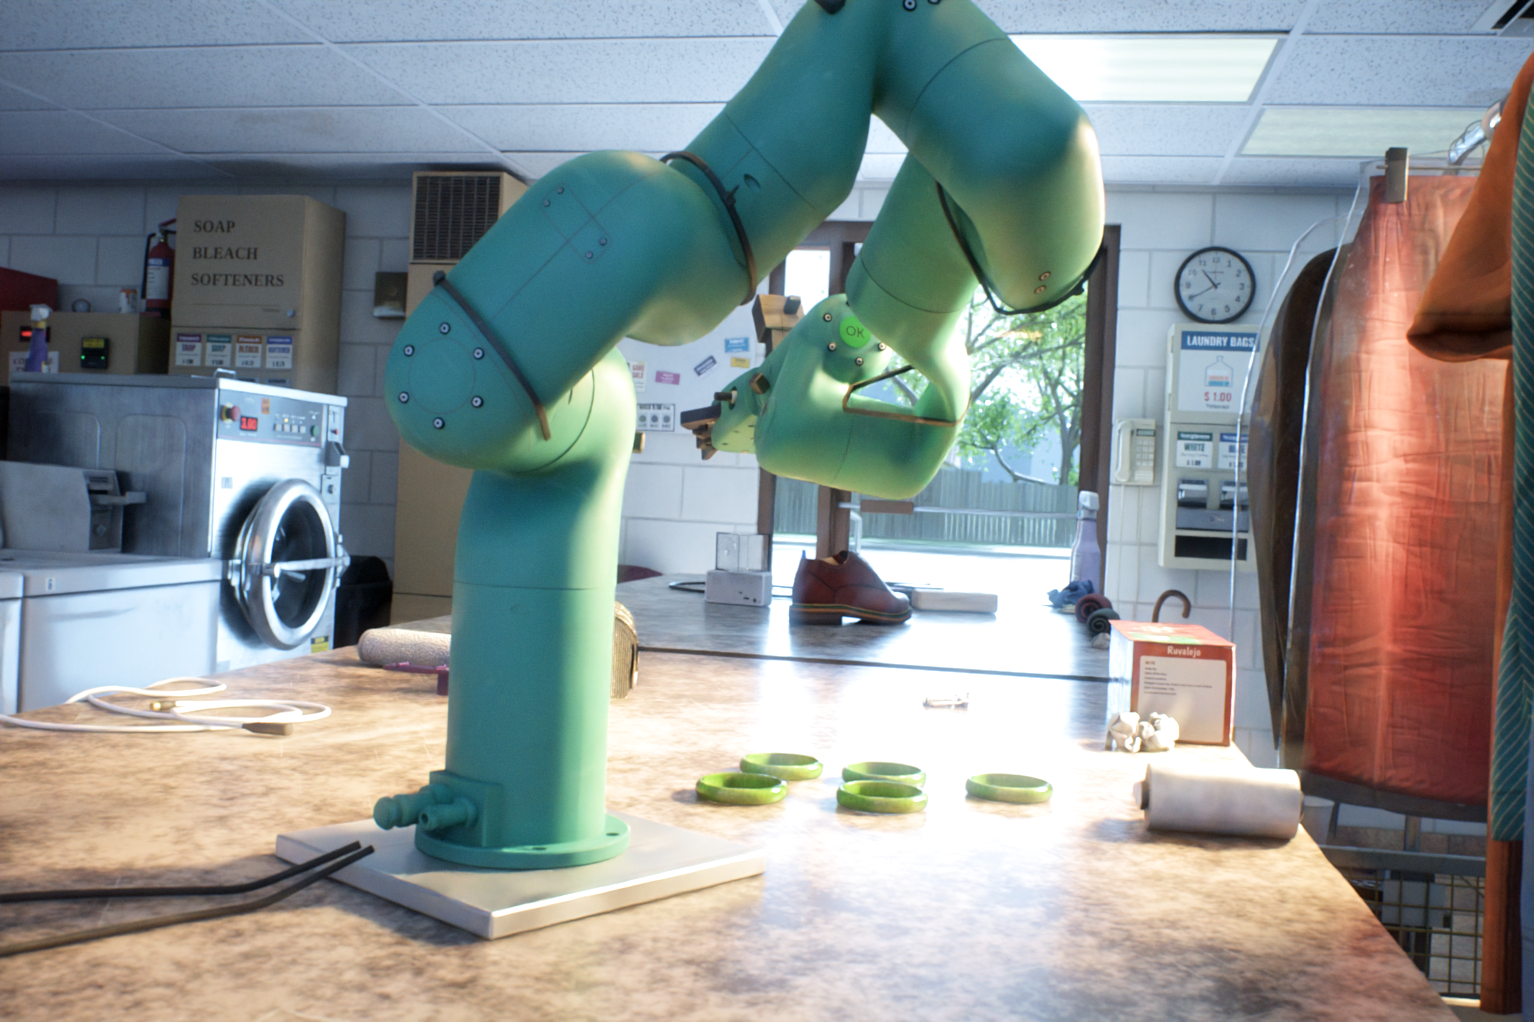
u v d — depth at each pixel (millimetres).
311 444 3934
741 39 3615
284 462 3802
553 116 4479
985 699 1695
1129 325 5004
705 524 5270
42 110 4642
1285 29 3361
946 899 833
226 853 855
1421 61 3516
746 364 5231
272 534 3611
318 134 4849
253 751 1170
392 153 5075
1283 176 4792
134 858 833
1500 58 3453
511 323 736
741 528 5246
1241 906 844
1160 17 3308
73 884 775
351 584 5132
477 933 723
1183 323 4728
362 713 1385
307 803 996
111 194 5719
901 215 946
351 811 980
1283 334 1753
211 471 3471
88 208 5737
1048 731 1475
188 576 3286
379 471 5501
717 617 2582
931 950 737
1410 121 4050
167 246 5576
